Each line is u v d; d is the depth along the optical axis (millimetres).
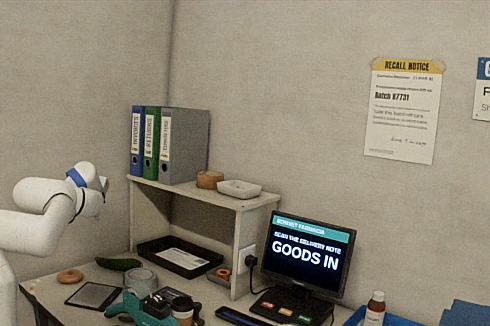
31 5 1096
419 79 1041
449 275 1030
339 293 1100
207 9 1482
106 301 1120
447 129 1010
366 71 1134
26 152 1170
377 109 1122
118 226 1530
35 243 682
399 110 1083
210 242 1546
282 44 1298
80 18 1249
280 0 1286
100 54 1343
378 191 1143
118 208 1519
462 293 1009
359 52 1141
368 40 1121
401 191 1101
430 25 1009
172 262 1374
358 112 1161
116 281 1271
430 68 1019
